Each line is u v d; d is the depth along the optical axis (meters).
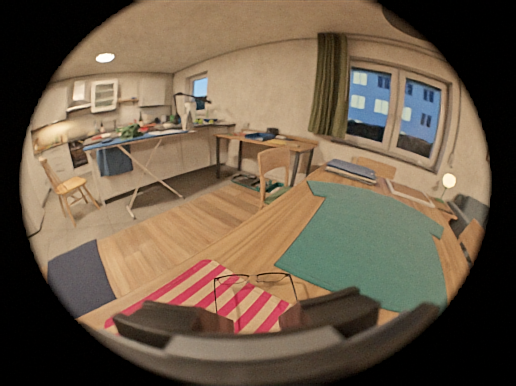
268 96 2.127
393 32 0.601
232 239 0.394
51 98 0.945
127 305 0.168
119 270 0.790
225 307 0.216
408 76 0.996
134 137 1.225
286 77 1.851
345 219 0.491
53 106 1.073
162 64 2.389
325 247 0.372
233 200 1.933
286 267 0.313
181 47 1.724
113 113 2.525
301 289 0.263
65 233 0.858
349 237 0.406
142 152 1.730
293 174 1.705
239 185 2.334
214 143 2.687
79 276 0.564
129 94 2.633
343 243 0.384
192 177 2.483
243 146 2.745
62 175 1.635
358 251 0.351
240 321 0.192
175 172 2.264
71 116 1.674
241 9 0.843
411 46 0.653
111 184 1.492
